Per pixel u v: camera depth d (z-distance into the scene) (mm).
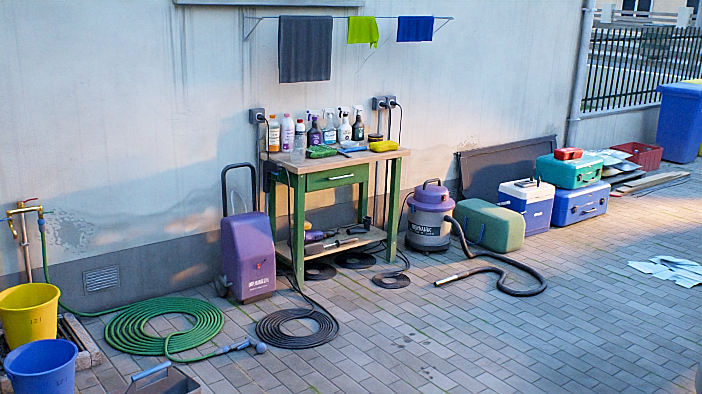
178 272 3979
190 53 3655
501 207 4970
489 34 5164
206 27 3674
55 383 2738
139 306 3775
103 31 3333
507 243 4740
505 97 5498
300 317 3743
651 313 3970
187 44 3631
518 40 5406
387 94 4659
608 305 4051
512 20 5292
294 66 3871
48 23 3164
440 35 4831
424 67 4816
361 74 4462
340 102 4413
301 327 3650
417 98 4856
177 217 3877
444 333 3646
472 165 5396
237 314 3765
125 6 3368
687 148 7462
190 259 4008
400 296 4062
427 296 4076
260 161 4137
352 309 3875
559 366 3367
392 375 3232
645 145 7410
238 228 3775
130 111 3530
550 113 5965
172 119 3693
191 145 3809
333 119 4414
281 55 3791
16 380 2696
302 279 4070
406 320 3772
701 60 8604
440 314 3857
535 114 5826
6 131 3175
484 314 3877
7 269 3349
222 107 3869
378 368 3287
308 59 3911
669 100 7478
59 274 3524
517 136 5746
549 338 3637
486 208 4920
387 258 4551
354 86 4451
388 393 3088
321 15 3905
